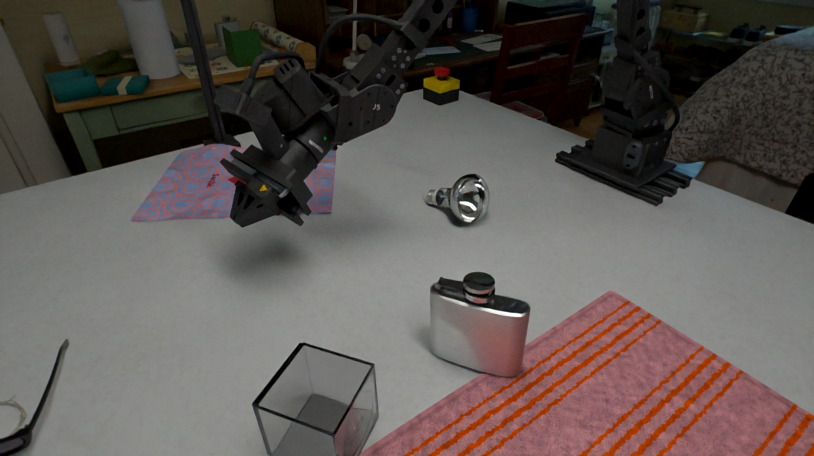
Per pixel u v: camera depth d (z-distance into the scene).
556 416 0.460
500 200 0.807
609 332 0.552
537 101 2.769
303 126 0.582
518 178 0.872
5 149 1.599
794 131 1.814
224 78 1.553
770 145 1.895
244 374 0.504
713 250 0.692
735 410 0.467
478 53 1.903
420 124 1.086
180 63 1.679
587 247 0.696
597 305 0.589
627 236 0.720
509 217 0.763
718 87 1.939
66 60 1.427
